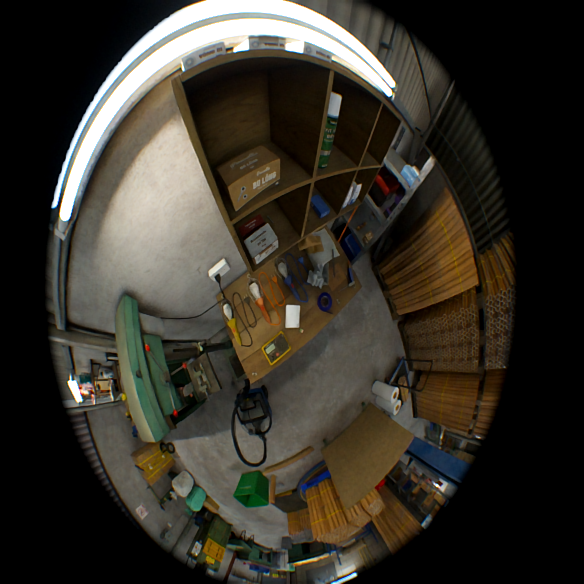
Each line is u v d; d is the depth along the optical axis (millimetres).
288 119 203
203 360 765
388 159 414
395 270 1419
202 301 845
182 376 1238
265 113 229
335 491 637
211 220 449
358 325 1693
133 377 164
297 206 410
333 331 1684
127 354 175
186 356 663
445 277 513
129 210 138
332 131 181
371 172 409
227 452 1187
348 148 292
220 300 859
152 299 439
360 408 1377
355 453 815
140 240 232
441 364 587
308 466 1138
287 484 1010
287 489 962
